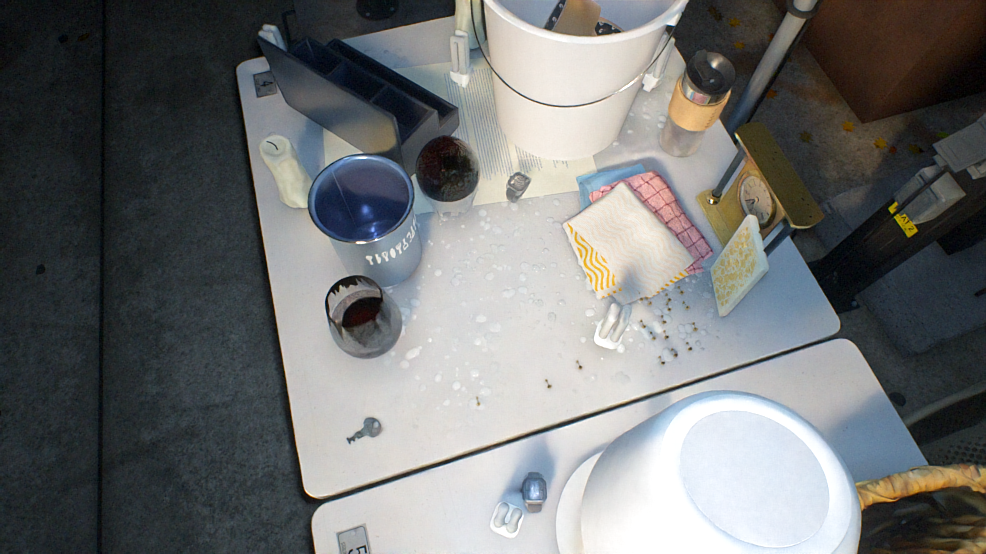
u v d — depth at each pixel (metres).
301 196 0.833
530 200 0.864
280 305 0.791
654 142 0.910
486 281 0.807
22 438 1.440
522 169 0.886
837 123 1.864
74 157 1.801
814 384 0.747
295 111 0.935
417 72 0.969
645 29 0.647
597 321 0.782
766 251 0.756
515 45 0.703
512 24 0.656
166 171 1.780
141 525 1.356
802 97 1.910
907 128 1.856
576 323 0.781
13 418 1.461
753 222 0.674
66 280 1.623
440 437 0.717
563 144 0.849
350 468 0.701
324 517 0.678
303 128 0.919
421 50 0.991
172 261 1.649
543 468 0.702
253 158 0.895
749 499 0.349
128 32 2.028
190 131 1.845
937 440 1.001
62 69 1.954
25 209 1.721
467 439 0.716
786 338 0.773
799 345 0.770
